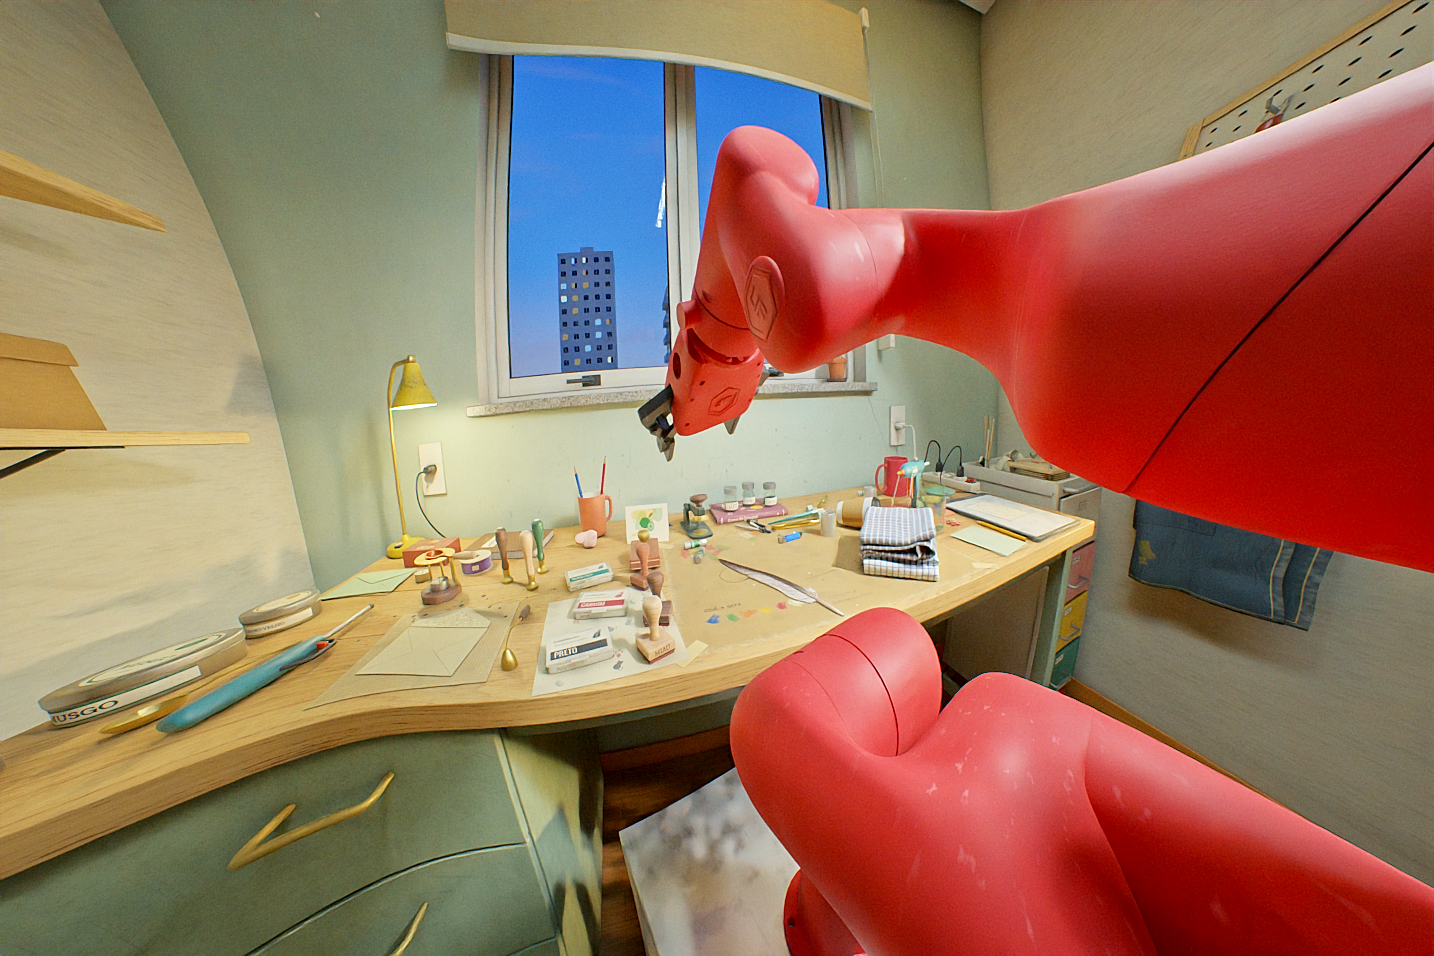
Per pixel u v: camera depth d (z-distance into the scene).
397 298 0.787
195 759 0.279
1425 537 0.061
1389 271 0.054
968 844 0.095
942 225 0.188
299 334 0.722
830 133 1.174
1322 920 0.088
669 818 0.421
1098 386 0.079
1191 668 0.832
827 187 1.210
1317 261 0.058
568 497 0.991
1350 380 0.057
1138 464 0.079
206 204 0.664
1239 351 0.061
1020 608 0.976
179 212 0.637
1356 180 0.057
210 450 0.629
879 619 0.246
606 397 0.963
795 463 1.176
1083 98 0.955
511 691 0.372
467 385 0.877
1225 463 0.067
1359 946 0.085
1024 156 1.137
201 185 0.661
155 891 0.296
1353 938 0.086
